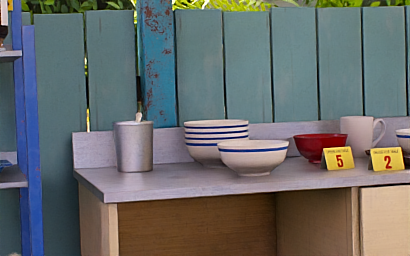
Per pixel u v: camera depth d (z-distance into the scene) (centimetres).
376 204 187.3
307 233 213.7
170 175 199.1
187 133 213.2
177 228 228.9
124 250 225.6
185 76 234.1
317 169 201.1
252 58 238.5
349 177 185.3
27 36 177.4
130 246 226.0
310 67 242.8
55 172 226.6
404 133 207.4
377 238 187.6
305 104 242.8
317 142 212.5
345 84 245.5
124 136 207.8
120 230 225.2
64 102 226.5
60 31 225.5
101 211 184.1
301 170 200.2
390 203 188.1
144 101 228.9
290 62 241.3
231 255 232.8
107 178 197.4
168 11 228.2
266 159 189.0
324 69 243.8
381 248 188.0
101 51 228.3
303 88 242.5
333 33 244.0
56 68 225.6
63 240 227.9
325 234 202.7
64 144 226.9
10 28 222.3
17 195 224.5
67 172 227.4
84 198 211.3
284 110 241.4
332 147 213.2
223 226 232.0
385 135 242.2
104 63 228.6
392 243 188.6
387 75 248.6
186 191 176.6
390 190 187.9
